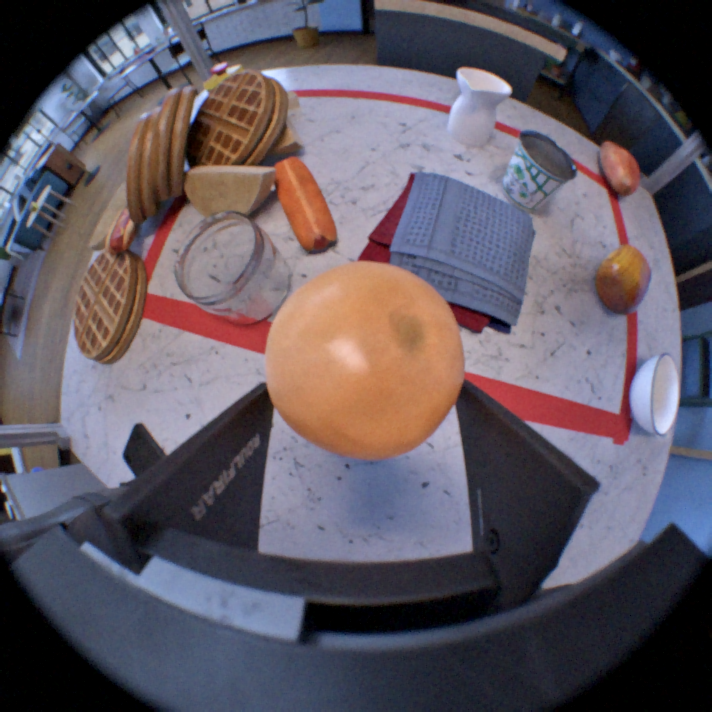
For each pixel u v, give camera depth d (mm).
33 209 772
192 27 145
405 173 291
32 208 752
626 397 244
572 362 256
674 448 557
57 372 1131
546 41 145
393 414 71
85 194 1335
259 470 81
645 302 254
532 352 261
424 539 246
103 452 276
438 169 289
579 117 1140
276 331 75
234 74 190
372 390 66
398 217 267
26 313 1264
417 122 302
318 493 258
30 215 876
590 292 263
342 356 65
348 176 294
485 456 69
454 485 252
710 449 368
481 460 72
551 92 1187
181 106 163
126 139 1383
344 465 260
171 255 298
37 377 1157
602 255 266
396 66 404
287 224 290
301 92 325
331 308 68
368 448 74
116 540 116
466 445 86
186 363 280
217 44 1298
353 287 71
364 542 250
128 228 249
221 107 220
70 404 289
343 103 314
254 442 79
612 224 270
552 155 207
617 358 251
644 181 255
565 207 276
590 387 251
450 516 248
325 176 296
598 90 658
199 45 212
